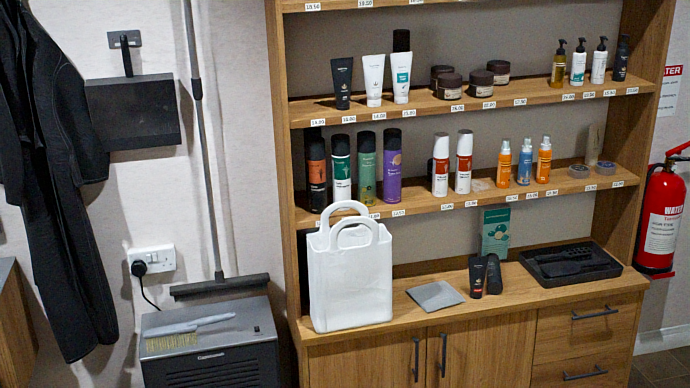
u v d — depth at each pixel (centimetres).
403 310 218.7
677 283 281.7
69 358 212.4
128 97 194.3
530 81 219.3
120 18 190.7
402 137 224.9
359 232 209.1
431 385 228.2
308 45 205.3
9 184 187.6
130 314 228.5
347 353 214.6
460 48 217.1
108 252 217.8
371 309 209.7
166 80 194.2
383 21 207.8
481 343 225.9
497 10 214.9
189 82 202.3
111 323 219.5
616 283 229.8
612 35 227.9
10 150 183.7
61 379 232.3
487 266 233.8
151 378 206.9
